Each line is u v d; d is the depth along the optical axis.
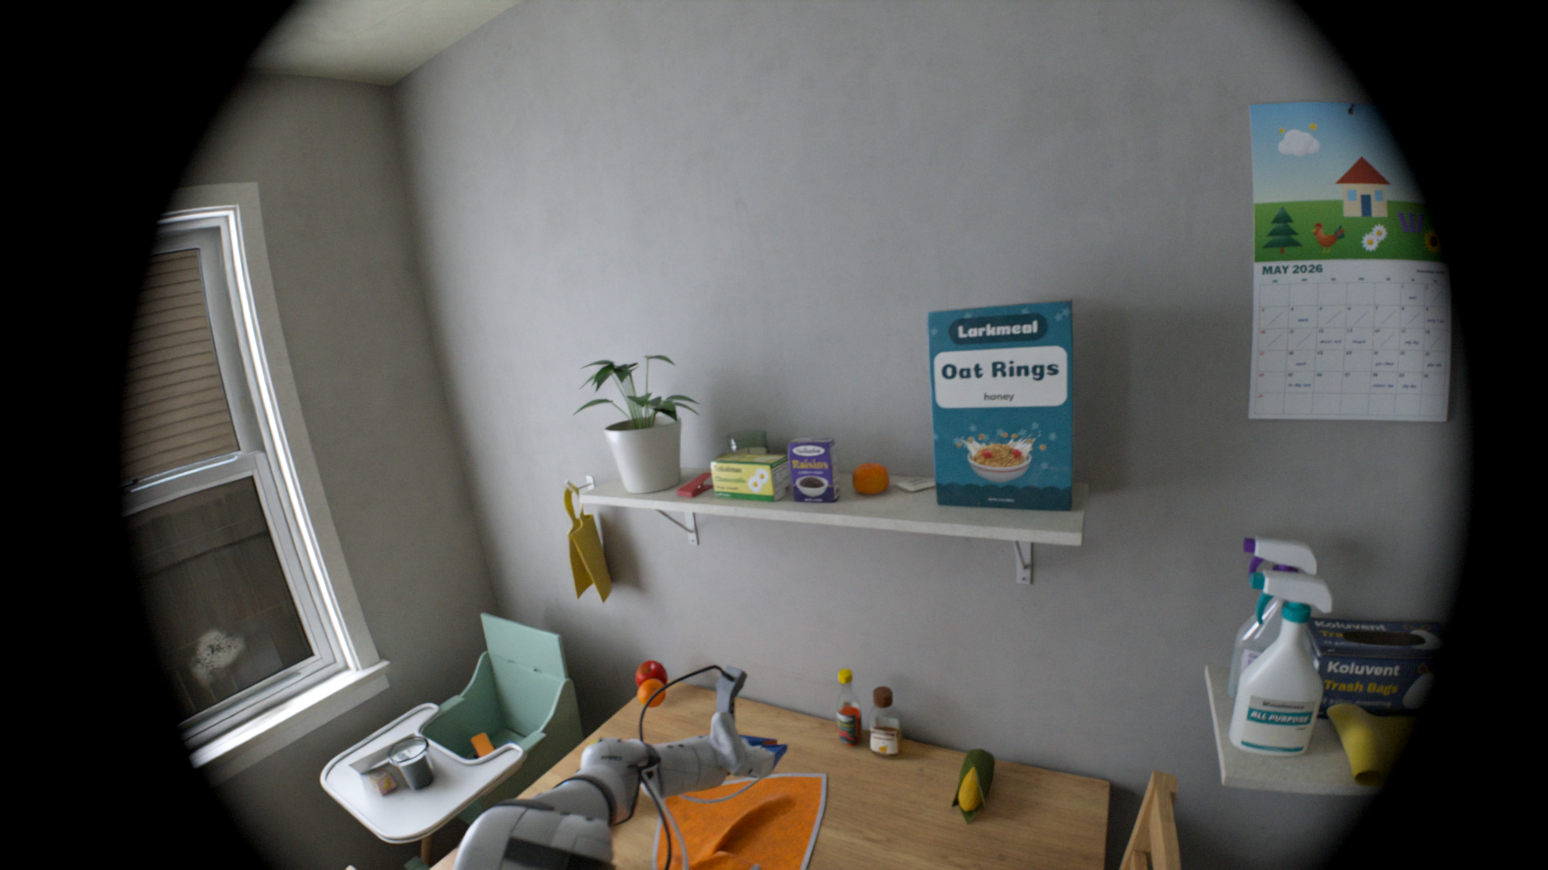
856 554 1.159
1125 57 0.737
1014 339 0.787
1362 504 0.741
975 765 1.033
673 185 1.124
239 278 1.192
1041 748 1.083
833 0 0.892
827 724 1.277
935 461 0.882
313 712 1.296
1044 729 1.070
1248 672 0.703
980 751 1.070
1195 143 0.730
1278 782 0.651
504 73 1.248
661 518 1.383
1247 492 0.814
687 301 1.182
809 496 0.973
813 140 0.975
